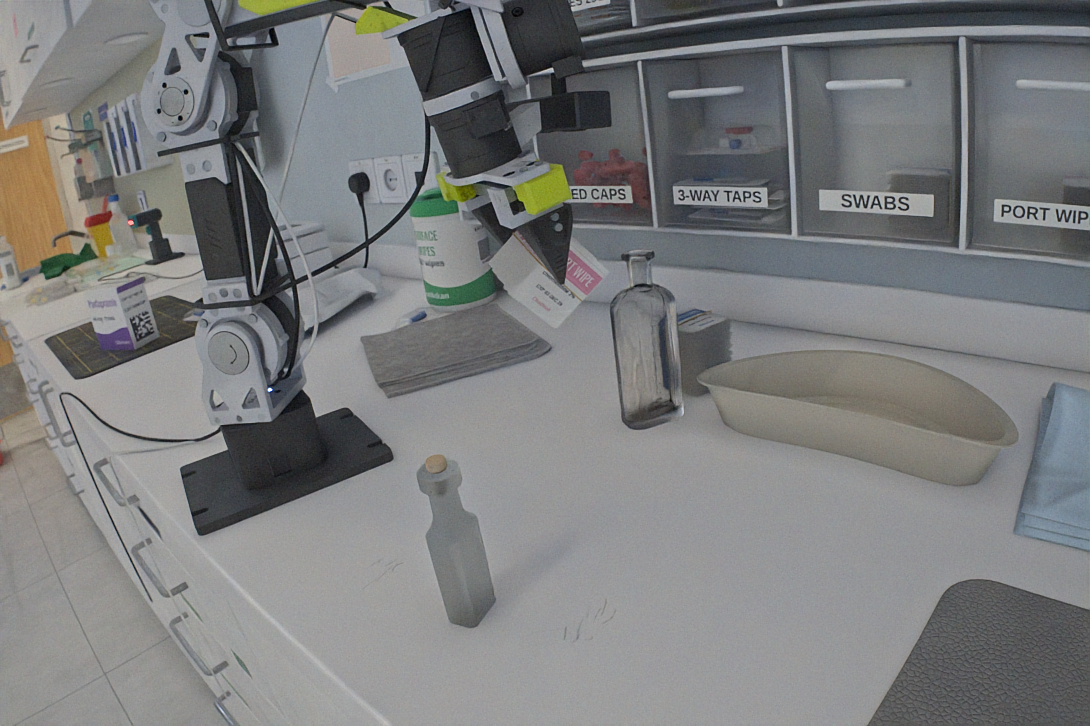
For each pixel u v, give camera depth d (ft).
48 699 4.376
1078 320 1.705
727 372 1.842
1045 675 0.845
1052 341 1.781
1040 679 0.842
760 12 1.753
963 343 1.988
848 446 1.559
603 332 2.639
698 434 1.801
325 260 4.000
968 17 1.664
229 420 1.707
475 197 1.720
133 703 4.415
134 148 6.074
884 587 1.144
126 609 5.548
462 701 1.049
